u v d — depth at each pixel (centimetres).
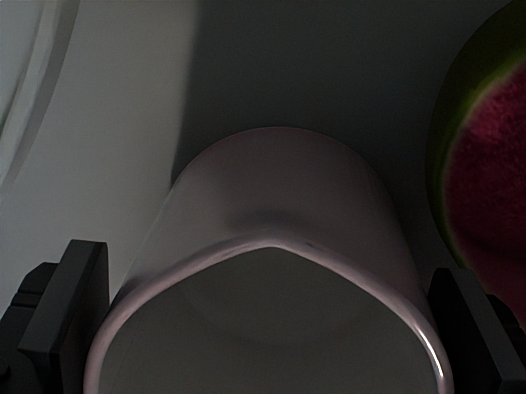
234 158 14.6
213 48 16.5
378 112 16.9
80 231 18.6
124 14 16.3
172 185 17.9
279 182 12.6
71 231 18.6
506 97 11.1
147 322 14.7
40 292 11.1
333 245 9.9
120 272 19.0
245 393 16.0
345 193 12.9
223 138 17.4
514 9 11.5
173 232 11.6
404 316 9.9
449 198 12.5
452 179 12.2
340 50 16.4
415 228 18.0
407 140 17.1
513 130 11.6
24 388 8.2
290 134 16.0
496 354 10.0
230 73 16.7
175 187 15.7
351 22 16.1
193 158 17.6
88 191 18.1
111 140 17.5
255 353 17.8
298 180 12.8
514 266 14.2
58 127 17.5
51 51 13.0
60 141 17.6
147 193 18.0
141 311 14.3
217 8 16.2
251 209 11.2
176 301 17.2
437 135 12.2
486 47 11.4
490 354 10.0
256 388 16.3
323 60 16.5
